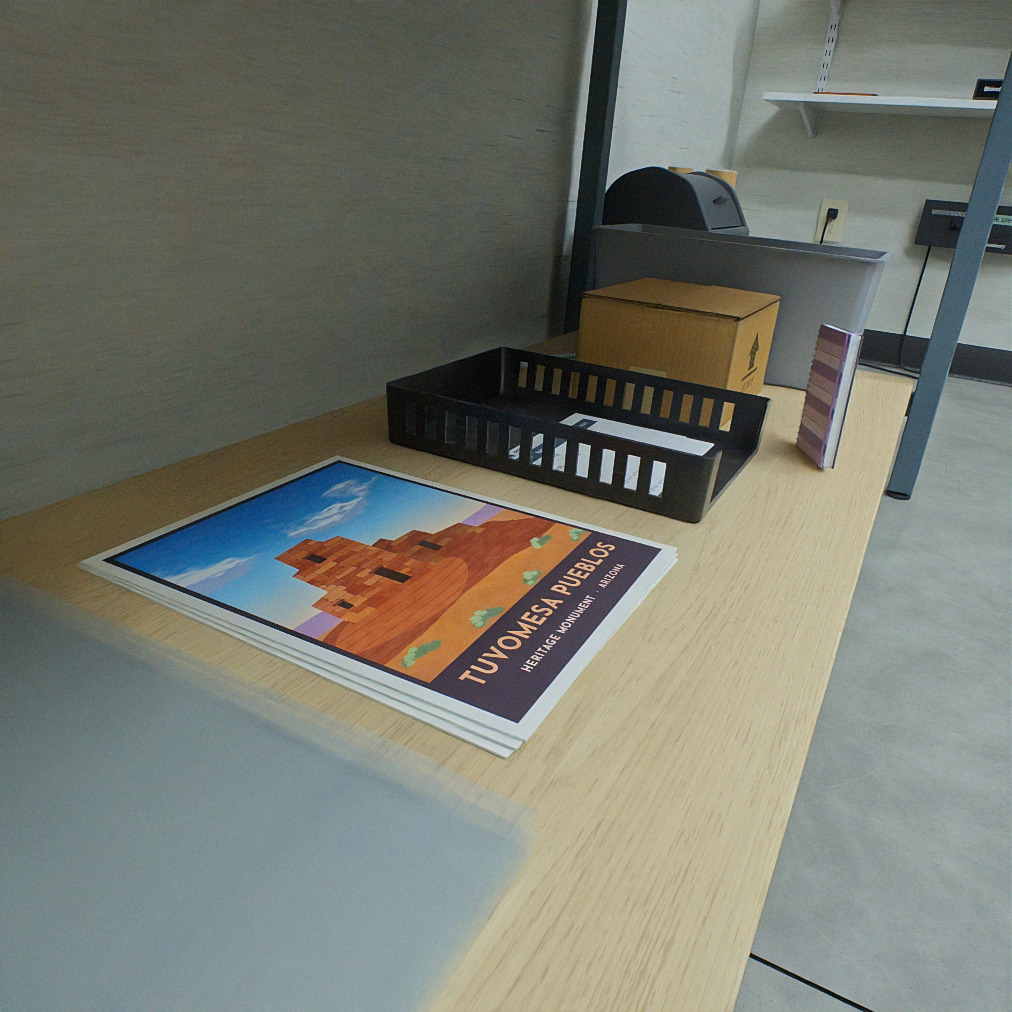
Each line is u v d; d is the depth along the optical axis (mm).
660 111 1836
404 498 700
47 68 635
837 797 691
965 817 681
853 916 579
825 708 809
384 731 424
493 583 570
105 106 685
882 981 533
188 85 750
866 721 794
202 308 829
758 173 2458
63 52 643
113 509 646
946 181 2238
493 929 319
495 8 1157
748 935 326
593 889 341
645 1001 296
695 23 1893
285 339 948
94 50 664
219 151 799
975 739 781
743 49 2288
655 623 547
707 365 958
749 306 1003
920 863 630
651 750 426
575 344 1395
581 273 1523
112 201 712
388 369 1148
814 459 882
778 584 615
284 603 523
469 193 1219
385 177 1035
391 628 505
